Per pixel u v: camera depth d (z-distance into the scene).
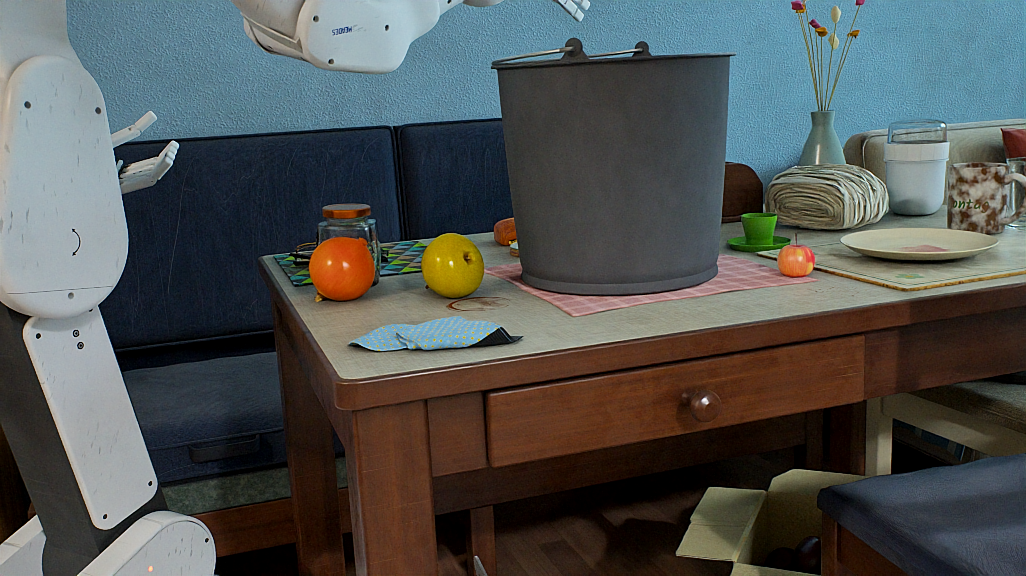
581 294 1.155
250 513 1.808
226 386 1.945
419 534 0.931
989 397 1.569
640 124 1.089
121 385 1.140
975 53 2.915
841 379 1.054
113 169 1.051
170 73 2.203
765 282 1.178
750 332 0.998
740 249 1.390
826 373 1.046
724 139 1.175
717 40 2.631
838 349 1.045
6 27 0.992
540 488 1.996
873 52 2.798
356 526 0.946
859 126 2.826
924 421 1.703
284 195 2.204
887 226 1.538
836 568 1.267
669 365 0.982
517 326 1.034
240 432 1.766
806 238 1.469
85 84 1.016
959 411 1.629
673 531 2.188
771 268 1.259
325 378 0.927
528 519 2.285
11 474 2.129
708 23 2.614
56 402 1.068
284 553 2.181
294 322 1.136
